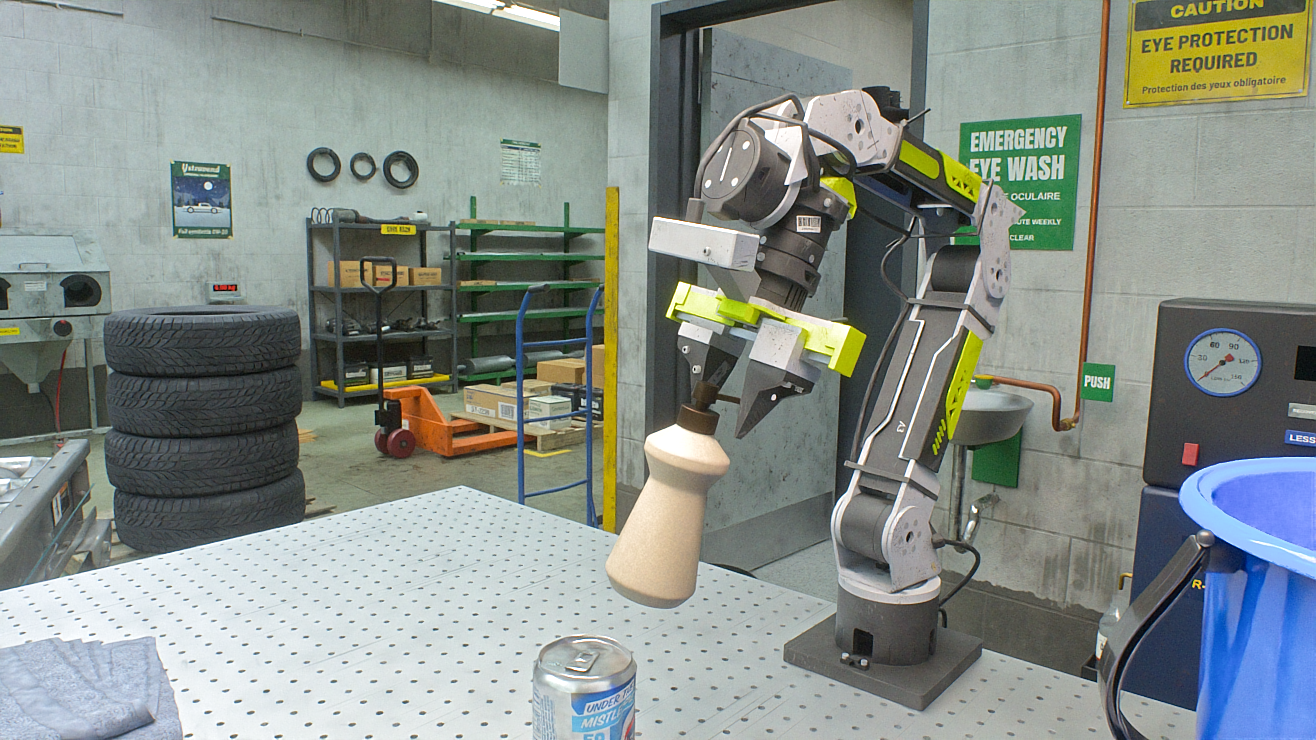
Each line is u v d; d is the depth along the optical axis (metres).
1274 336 1.213
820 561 3.560
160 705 0.664
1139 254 1.913
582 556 1.073
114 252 5.811
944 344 0.783
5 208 5.305
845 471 3.873
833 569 3.471
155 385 3.014
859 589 0.771
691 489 0.645
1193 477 0.453
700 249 0.593
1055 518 2.092
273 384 3.250
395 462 5.060
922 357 0.798
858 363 3.781
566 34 2.837
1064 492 2.073
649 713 0.708
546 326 8.806
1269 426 1.227
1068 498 2.067
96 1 5.551
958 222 0.848
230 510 3.147
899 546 0.747
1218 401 1.271
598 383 6.214
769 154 0.599
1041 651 2.141
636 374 3.033
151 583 0.948
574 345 9.120
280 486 3.333
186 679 0.739
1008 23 2.062
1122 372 1.960
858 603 0.772
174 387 3.020
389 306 7.454
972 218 0.773
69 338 5.008
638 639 0.845
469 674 0.767
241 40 6.288
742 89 3.077
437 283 7.335
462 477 4.763
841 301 3.688
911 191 0.795
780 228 0.647
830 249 3.586
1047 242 2.045
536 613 0.901
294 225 6.751
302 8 6.601
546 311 8.418
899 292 0.829
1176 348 1.304
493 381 7.951
